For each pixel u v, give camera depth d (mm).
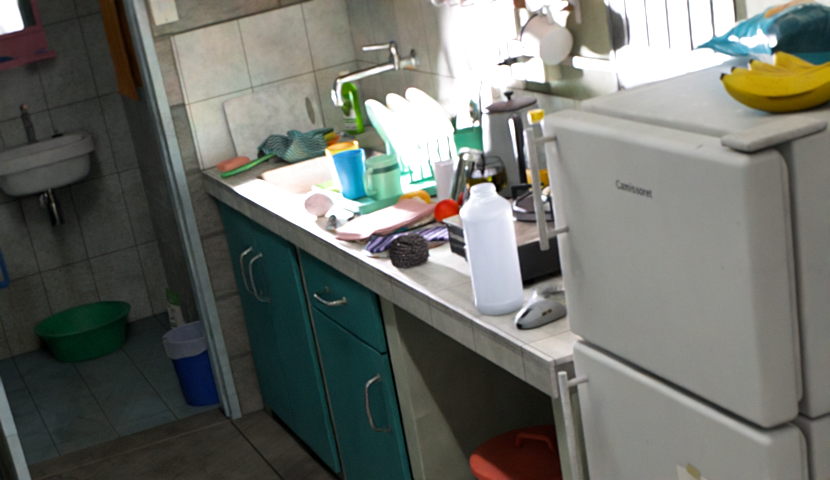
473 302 2597
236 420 4604
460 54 3427
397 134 3593
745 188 1589
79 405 5075
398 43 3967
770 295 1639
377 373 3209
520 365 2365
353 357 3368
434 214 3140
